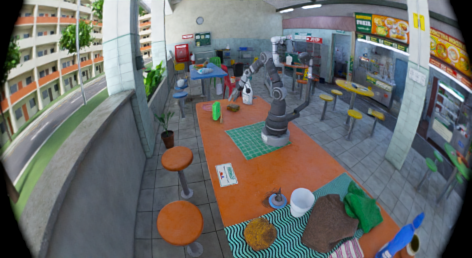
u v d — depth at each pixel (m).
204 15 6.696
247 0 6.963
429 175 0.787
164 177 1.619
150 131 2.016
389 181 1.210
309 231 0.395
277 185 0.610
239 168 0.709
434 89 1.926
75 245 0.225
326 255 0.310
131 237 0.852
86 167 0.566
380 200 1.043
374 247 0.251
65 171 0.339
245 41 7.921
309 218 0.437
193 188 1.517
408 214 0.656
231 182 0.634
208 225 1.155
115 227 0.686
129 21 1.189
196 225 0.731
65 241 0.171
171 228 0.692
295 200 0.488
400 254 0.146
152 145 2.016
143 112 1.775
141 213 1.149
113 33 1.156
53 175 0.280
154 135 2.216
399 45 2.215
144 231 0.990
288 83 5.292
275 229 0.410
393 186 1.113
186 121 2.840
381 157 1.651
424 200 0.598
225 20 7.131
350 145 2.039
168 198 1.370
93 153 0.679
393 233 0.244
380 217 0.331
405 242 0.117
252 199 0.556
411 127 1.074
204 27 6.964
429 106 2.383
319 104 3.574
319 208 0.446
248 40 7.946
